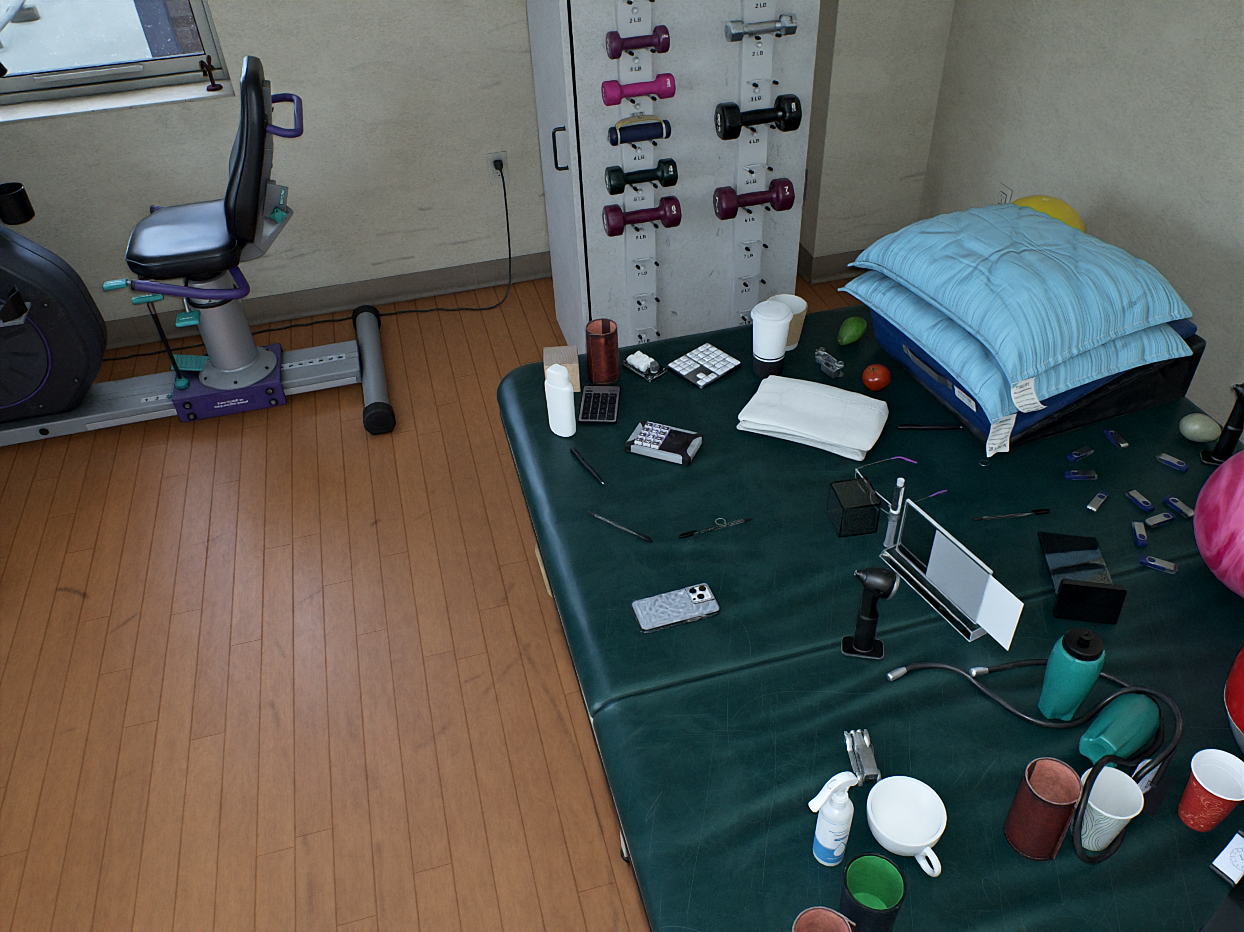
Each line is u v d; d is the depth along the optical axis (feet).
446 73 10.494
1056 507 6.256
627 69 7.489
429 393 10.409
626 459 6.800
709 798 4.752
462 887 6.168
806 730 5.046
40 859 6.423
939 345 6.571
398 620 7.928
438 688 7.383
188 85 10.274
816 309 11.447
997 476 6.511
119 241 10.675
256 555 8.580
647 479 6.628
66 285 9.029
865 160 11.099
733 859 4.507
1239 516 5.168
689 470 6.679
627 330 9.077
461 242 11.745
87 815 6.661
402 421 10.037
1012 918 4.251
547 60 8.039
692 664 5.383
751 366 7.629
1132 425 6.875
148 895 6.204
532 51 8.659
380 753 6.957
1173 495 6.299
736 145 8.184
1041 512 6.193
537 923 5.973
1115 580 5.755
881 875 4.224
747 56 7.677
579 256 8.474
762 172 8.342
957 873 4.418
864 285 7.252
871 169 11.193
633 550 6.095
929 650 5.401
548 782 6.725
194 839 6.493
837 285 11.864
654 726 5.081
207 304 9.444
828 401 6.996
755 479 6.587
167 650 7.773
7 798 6.787
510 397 7.455
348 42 10.049
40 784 6.864
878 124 10.860
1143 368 6.760
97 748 7.079
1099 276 6.262
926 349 6.677
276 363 10.217
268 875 6.278
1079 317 6.150
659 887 4.441
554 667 7.496
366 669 7.550
